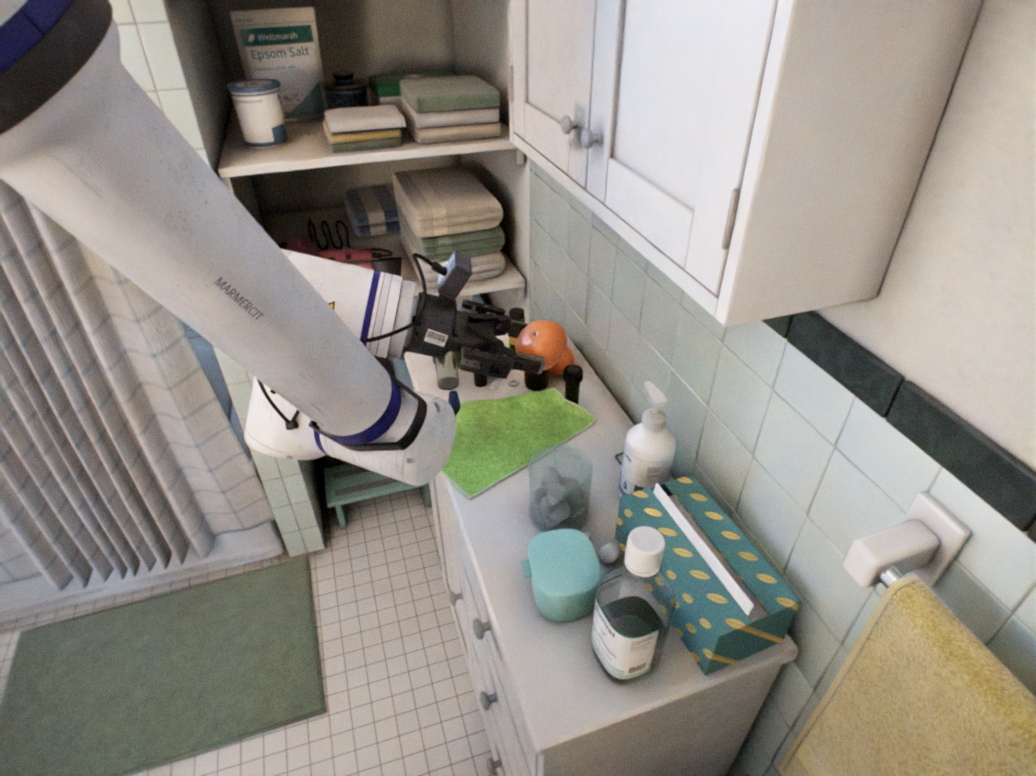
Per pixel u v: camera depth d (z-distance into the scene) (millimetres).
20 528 1447
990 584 510
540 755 667
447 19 1855
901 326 556
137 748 1413
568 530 814
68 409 1356
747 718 873
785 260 508
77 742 1419
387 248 1786
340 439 614
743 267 497
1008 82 425
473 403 1099
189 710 1489
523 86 885
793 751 695
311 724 1476
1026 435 464
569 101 757
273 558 1872
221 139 1426
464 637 1486
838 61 418
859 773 586
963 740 460
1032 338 446
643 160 616
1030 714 416
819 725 639
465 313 788
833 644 723
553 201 1323
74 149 291
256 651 1620
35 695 1506
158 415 1472
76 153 293
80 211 317
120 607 1717
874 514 623
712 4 467
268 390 685
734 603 705
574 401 1114
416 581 1813
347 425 581
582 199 767
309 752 1424
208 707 1497
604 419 1105
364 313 689
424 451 648
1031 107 414
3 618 1670
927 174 501
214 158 1274
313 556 1881
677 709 760
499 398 1152
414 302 728
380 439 626
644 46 571
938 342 523
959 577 539
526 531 898
